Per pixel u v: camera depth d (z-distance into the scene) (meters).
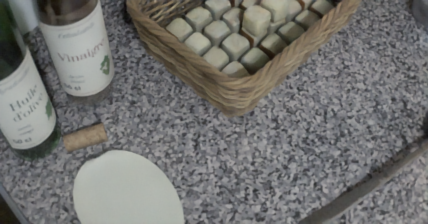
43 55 0.528
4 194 0.444
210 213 0.446
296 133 0.498
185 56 0.453
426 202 0.451
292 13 0.560
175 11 0.564
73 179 0.464
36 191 0.455
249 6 0.562
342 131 0.500
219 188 0.461
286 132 0.499
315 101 0.523
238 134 0.497
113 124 0.502
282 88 0.533
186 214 0.445
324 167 0.475
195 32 0.537
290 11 0.559
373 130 0.502
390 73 0.549
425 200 0.452
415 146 0.490
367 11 0.612
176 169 0.472
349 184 0.464
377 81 0.541
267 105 0.519
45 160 0.475
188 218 0.443
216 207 0.449
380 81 0.542
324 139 0.494
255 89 0.458
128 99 0.521
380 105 0.521
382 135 0.498
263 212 0.447
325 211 0.444
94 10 0.410
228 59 0.520
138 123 0.503
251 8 0.523
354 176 0.469
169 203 0.444
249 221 0.441
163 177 0.455
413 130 0.502
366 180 0.466
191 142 0.491
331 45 0.573
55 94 0.524
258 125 0.504
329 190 0.460
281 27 0.544
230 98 0.460
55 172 0.468
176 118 0.508
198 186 0.462
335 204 0.447
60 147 0.485
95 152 0.482
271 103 0.520
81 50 0.429
